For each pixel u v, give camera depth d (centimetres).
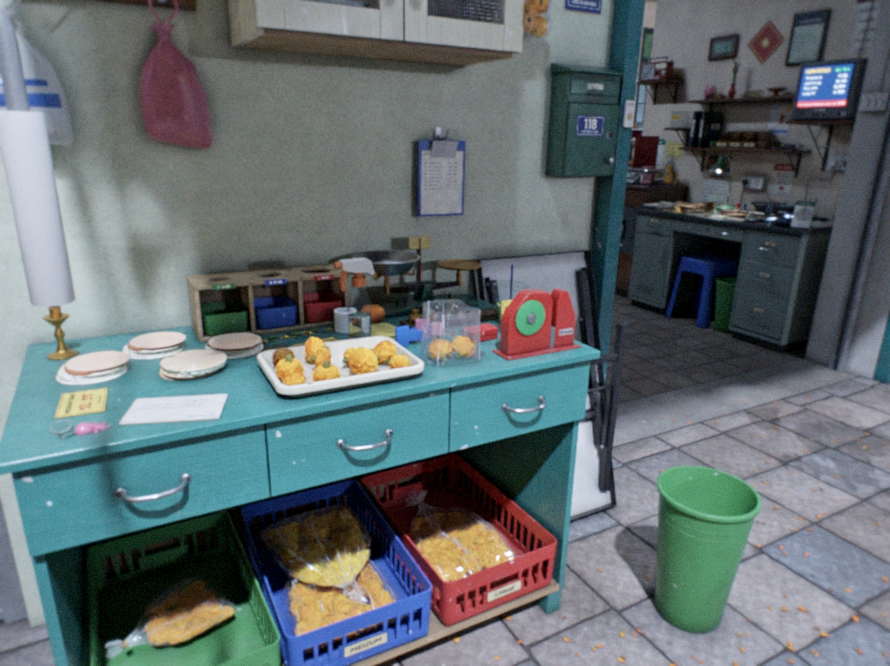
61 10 127.6
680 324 434.9
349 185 167.4
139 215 145.1
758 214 420.3
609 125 191.8
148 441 99.7
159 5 134.3
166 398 113.2
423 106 171.2
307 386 113.3
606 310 216.8
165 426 103.0
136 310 150.5
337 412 116.5
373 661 141.2
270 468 113.1
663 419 285.9
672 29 480.5
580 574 183.1
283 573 165.8
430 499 200.9
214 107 146.3
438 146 172.3
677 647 157.4
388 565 168.7
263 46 141.5
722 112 452.2
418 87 169.0
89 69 132.7
